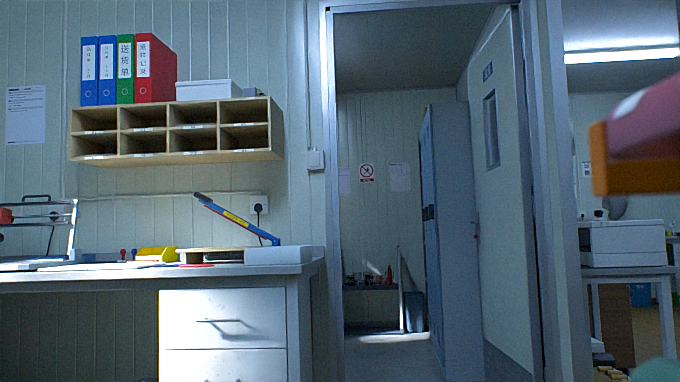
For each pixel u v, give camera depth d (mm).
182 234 2433
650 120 599
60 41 2573
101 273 1758
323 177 2398
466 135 3343
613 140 695
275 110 2262
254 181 2425
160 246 2438
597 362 2771
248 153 2197
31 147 2538
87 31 2565
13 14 2608
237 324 1735
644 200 6225
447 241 3295
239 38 2493
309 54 2455
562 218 2286
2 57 2593
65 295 2457
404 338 4583
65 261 2020
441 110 3371
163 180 2464
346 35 3852
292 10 2482
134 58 2244
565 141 2314
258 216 2359
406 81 5073
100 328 2429
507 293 2669
